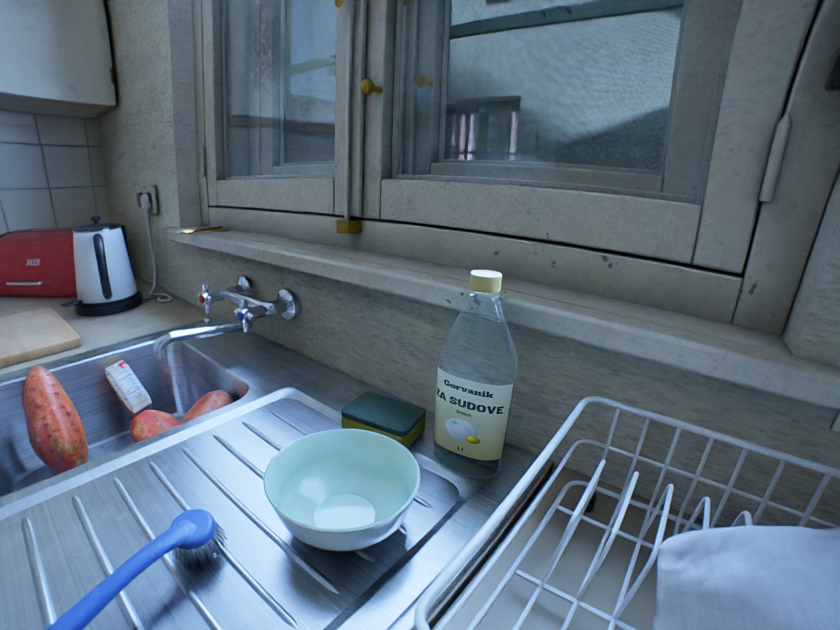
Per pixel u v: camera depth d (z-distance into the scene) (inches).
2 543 12.34
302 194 29.28
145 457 17.67
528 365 18.80
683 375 14.53
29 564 11.69
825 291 11.04
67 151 48.99
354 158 24.61
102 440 27.90
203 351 29.05
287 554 13.48
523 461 18.73
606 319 14.80
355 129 23.97
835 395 10.38
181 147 36.76
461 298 18.33
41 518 13.47
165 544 11.51
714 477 14.46
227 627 10.58
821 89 11.40
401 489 15.56
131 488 15.62
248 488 16.54
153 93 37.17
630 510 15.64
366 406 20.72
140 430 25.29
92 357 26.86
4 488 21.51
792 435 12.44
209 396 25.07
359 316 25.10
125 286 37.45
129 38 38.51
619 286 17.49
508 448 19.62
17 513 13.57
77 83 39.64
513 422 20.07
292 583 12.34
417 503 16.37
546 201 18.65
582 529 14.80
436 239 23.03
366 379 26.18
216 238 31.44
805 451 12.28
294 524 12.02
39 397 22.45
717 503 14.56
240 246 29.06
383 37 21.62
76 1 37.73
